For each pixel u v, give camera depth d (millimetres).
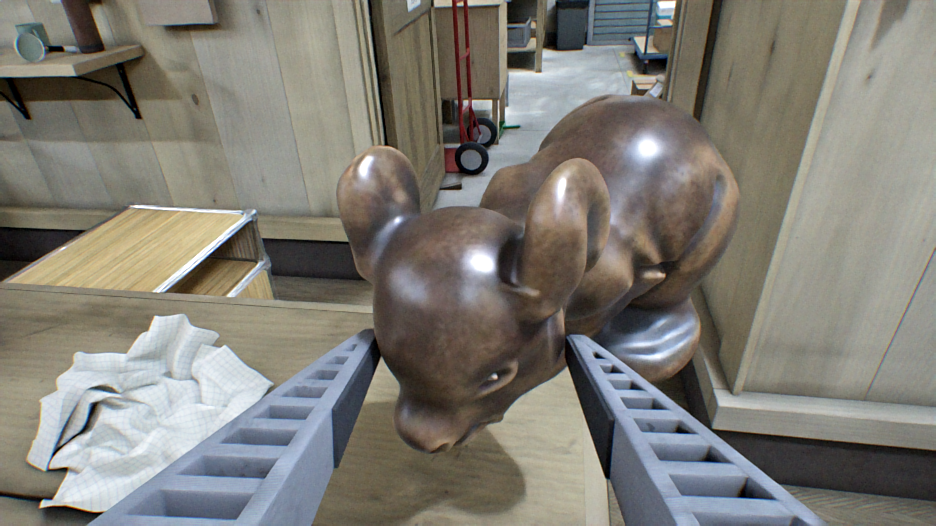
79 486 370
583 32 6030
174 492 78
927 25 839
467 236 128
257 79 1925
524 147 3541
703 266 188
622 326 223
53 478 385
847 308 1112
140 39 1925
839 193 995
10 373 485
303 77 1892
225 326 528
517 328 127
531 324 129
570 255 114
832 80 884
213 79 1955
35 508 365
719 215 178
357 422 415
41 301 584
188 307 559
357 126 1934
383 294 133
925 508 1290
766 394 1254
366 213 142
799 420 1215
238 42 1867
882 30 852
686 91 1680
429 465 378
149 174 2224
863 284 1079
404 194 150
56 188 2350
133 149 2174
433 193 2853
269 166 2103
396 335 130
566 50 6156
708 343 1414
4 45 2033
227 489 78
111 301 577
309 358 481
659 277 184
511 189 170
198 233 1611
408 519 344
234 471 88
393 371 138
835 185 988
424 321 125
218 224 1656
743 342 1196
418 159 2525
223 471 88
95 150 2209
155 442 378
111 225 1691
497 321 124
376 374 459
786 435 1245
